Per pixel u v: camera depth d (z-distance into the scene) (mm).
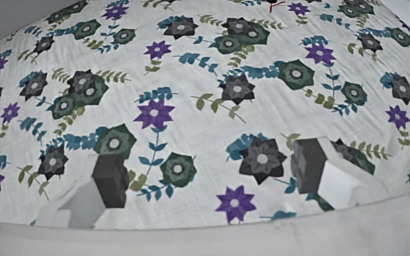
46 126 460
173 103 471
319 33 553
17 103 494
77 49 562
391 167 390
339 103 457
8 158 428
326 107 454
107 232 75
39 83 518
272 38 545
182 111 462
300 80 486
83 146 436
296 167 122
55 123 462
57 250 68
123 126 452
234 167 407
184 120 453
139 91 488
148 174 407
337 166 103
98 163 113
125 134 444
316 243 67
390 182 377
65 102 486
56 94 498
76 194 98
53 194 393
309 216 76
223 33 557
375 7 613
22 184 402
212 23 576
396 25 576
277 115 450
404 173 382
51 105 484
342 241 67
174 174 406
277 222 75
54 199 95
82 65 533
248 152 419
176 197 387
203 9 605
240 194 386
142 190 394
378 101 457
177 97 477
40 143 442
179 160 417
